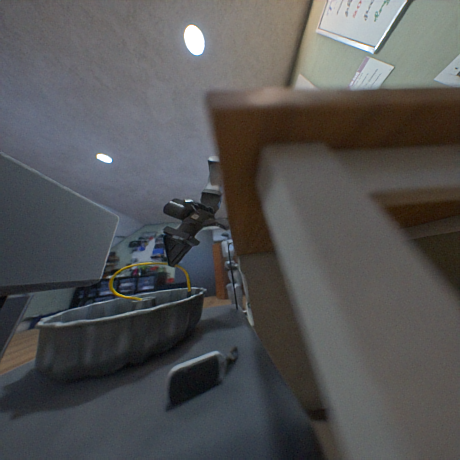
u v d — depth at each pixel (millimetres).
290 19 804
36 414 132
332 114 68
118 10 718
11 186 259
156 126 1288
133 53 859
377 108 68
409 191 76
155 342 193
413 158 88
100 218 457
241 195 134
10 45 782
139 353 177
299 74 923
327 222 53
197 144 1516
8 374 204
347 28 585
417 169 82
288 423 103
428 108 71
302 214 55
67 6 693
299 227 54
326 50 709
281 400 120
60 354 159
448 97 70
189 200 375
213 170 465
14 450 104
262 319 571
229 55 912
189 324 243
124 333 177
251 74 1014
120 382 161
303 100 65
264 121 68
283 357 514
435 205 243
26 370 209
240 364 168
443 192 83
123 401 135
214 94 67
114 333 172
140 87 1015
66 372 158
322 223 53
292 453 89
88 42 802
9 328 799
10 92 964
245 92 69
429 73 396
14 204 261
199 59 914
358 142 87
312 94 69
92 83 966
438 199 95
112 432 108
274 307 594
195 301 262
